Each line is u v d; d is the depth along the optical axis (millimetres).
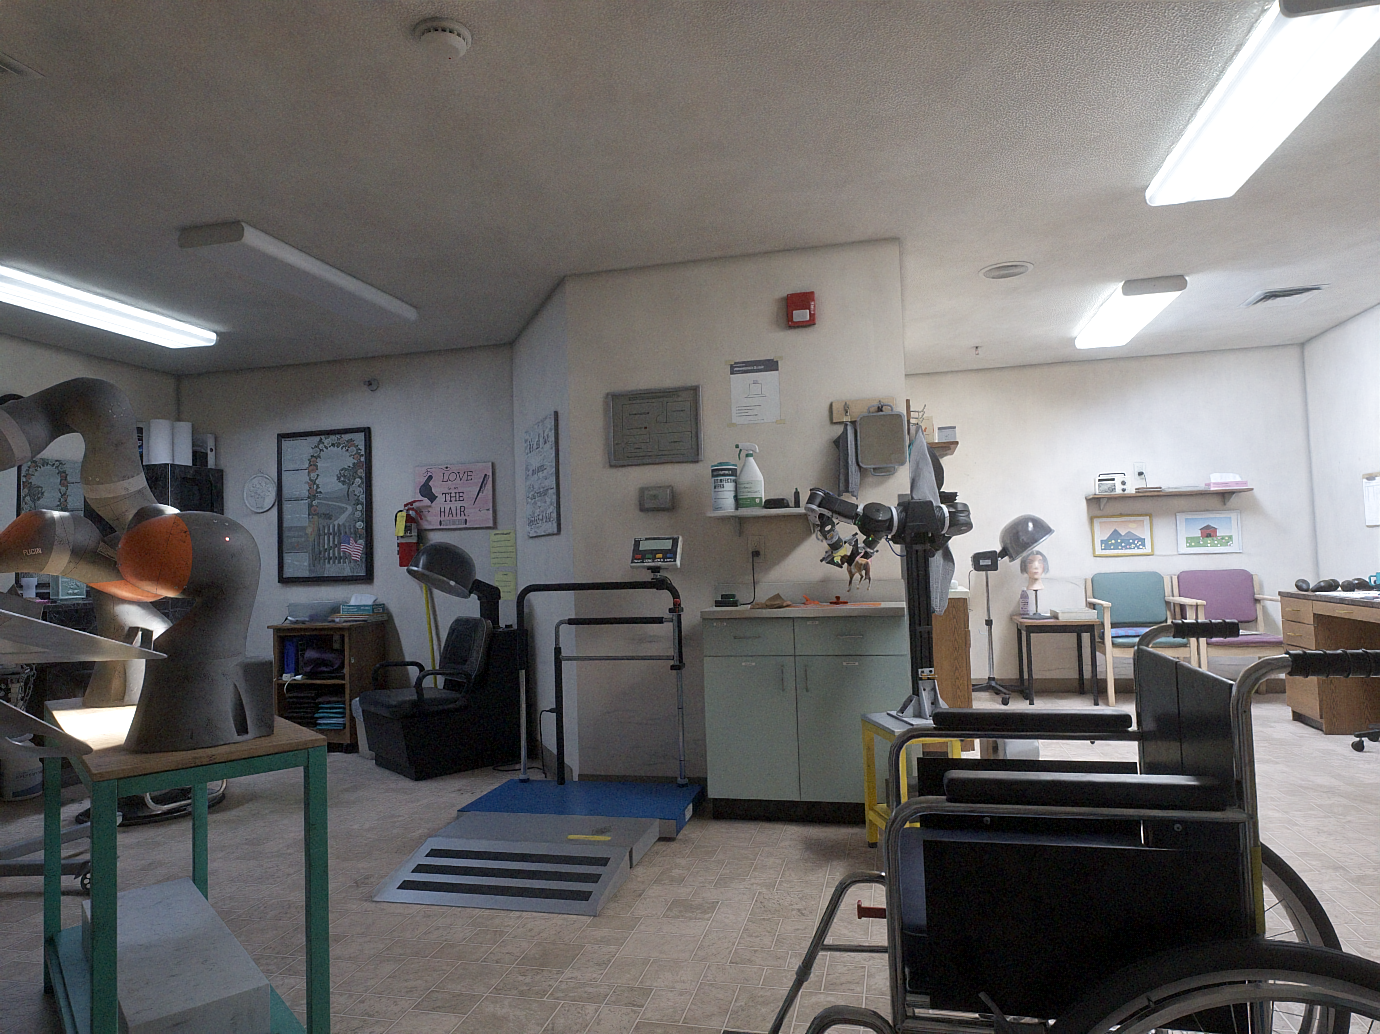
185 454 5479
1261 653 5472
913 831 1512
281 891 2896
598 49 2260
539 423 4505
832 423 3738
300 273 3671
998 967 1104
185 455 5478
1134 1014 1065
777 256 3823
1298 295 4734
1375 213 3603
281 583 5579
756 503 3647
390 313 4295
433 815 3716
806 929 2468
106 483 2135
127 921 2056
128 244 3485
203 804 2481
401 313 4329
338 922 2627
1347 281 4558
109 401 2063
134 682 2177
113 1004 1439
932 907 1125
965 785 1099
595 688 3942
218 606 1684
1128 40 2300
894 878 1129
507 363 5267
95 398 2048
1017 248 3882
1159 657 1359
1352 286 4654
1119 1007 1010
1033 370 6401
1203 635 1467
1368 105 2692
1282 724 4952
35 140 2633
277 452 5593
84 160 2770
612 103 2531
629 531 3933
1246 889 1038
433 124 2617
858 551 3393
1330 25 2133
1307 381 5946
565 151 2818
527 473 4795
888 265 3708
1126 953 1070
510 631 4706
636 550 3707
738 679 3462
